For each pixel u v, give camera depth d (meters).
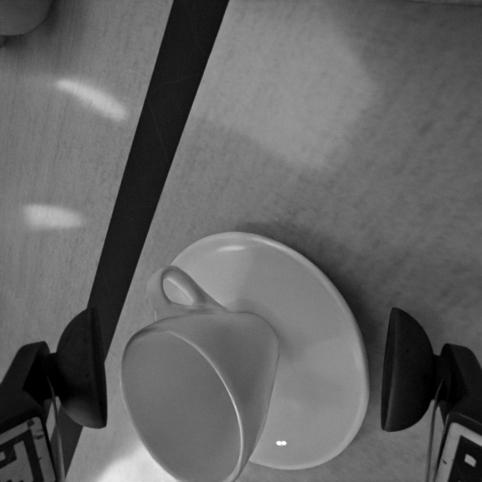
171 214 0.182
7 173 0.298
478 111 0.100
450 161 0.106
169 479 0.217
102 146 0.210
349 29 0.118
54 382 0.089
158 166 0.183
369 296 0.127
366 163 0.121
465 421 0.065
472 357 0.085
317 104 0.128
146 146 0.186
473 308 0.108
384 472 0.132
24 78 0.257
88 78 0.210
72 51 0.216
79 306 0.254
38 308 0.297
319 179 0.132
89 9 0.200
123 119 0.195
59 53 0.225
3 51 0.271
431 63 0.105
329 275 0.135
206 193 0.166
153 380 0.131
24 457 0.066
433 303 0.114
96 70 0.204
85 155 0.223
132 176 0.197
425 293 0.115
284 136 0.138
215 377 0.148
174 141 0.174
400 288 0.120
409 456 0.126
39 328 0.302
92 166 0.220
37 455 0.067
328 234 0.133
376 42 0.114
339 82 0.122
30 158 0.269
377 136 0.117
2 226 0.320
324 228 0.133
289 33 0.131
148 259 0.199
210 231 0.168
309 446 0.133
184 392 0.137
